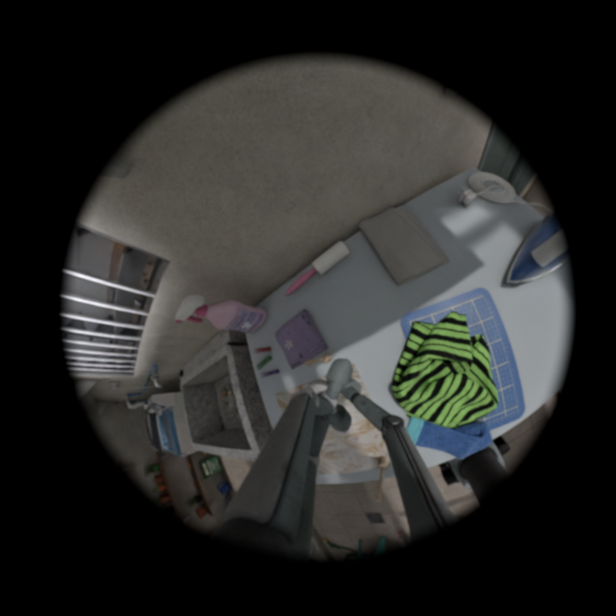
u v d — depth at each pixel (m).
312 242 0.392
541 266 0.120
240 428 0.729
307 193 0.262
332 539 0.587
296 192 0.252
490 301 0.202
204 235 0.244
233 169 0.171
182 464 1.087
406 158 0.235
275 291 0.475
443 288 0.258
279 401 0.371
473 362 0.191
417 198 0.322
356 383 0.143
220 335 0.581
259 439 0.389
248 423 0.404
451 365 0.215
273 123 0.132
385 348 0.289
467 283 0.234
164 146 0.093
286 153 0.181
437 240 0.280
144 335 0.372
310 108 0.125
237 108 0.097
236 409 0.766
